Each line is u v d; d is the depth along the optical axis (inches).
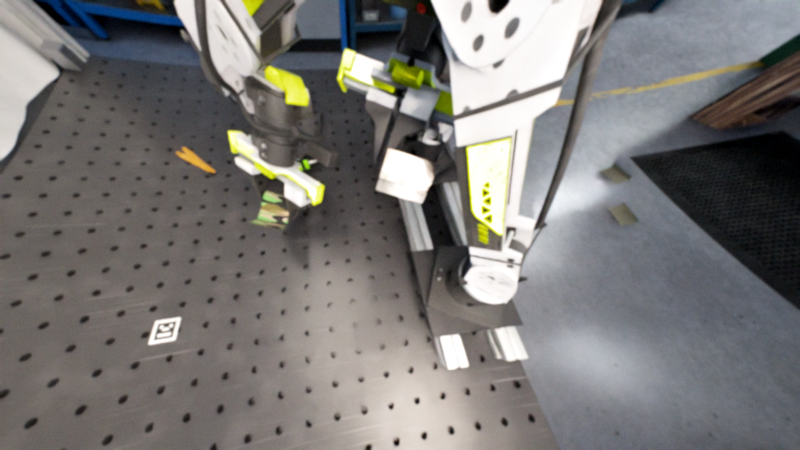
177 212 19.37
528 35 4.00
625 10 92.13
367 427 13.81
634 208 56.80
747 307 47.91
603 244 52.45
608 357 42.73
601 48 5.21
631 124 68.77
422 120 9.26
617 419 39.08
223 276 17.26
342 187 21.37
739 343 45.15
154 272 17.19
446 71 14.49
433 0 4.15
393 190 10.13
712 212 56.25
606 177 60.68
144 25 76.96
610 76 77.62
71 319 15.78
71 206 19.10
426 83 8.97
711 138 66.30
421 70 8.43
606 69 79.07
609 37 85.98
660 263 51.00
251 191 20.65
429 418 14.14
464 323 14.83
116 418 13.77
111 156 21.33
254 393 14.29
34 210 18.81
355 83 10.04
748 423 40.42
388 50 81.65
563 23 3.76
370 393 14.51
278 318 16.14
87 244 17.88
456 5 4.04
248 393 14.28
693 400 41.02
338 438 13.56
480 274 10.92
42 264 17.17
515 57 4.26
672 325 45.76
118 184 20.18
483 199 6.96
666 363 42.98
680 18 88.90
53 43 24.28
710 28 85.93
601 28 4.54
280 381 14.58
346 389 14.54
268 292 16.89
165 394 14.20
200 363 14.87
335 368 14.99
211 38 8.16
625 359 42.78
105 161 21.06
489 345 16.05
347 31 84.92
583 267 49.90
